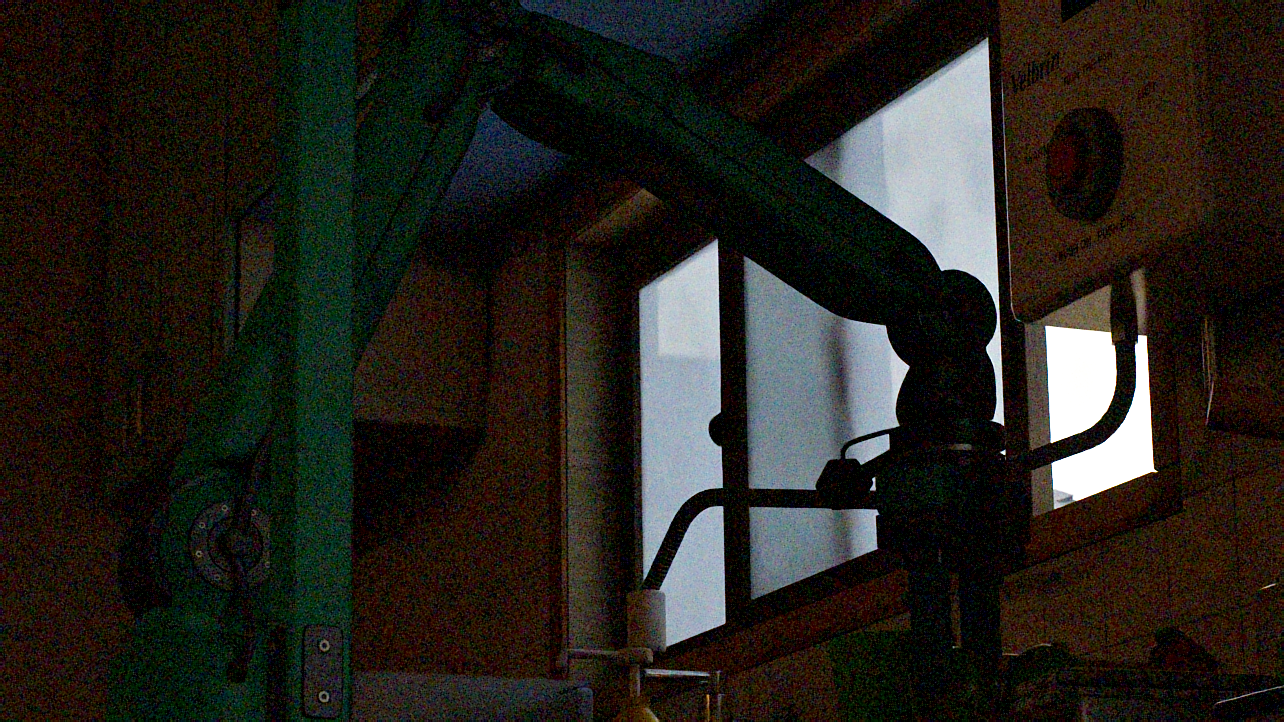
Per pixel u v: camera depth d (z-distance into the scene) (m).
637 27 3.580
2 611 4.691
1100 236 2.567
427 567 4.514
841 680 2.071
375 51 3.708
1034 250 2.663
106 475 4.734
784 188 1.946
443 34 1.874
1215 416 1.674
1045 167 2.657
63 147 4.889
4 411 4.760
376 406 4.270
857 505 2.041
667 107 1.926
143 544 1.754
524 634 4.124
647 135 1.918
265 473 1.777
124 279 4.726
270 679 1.552
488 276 4.383
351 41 1.625
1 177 4.840
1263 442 2.627
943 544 1.957
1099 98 2.586
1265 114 2.475
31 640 4.698
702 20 3.561
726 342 3.724
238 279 4.242
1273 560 2.600
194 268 4.365
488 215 4.249
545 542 4.084
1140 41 2.536
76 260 4.856
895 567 3.293
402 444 4.400
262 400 1.776
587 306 4.121
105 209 4.892
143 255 4.633
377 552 4.722
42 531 4.741
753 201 1.937
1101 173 2.541
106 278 4.837
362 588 4.773
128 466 4.616
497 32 1.890
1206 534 2.693
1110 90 2.572
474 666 4.307
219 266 4.253
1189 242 2.469
